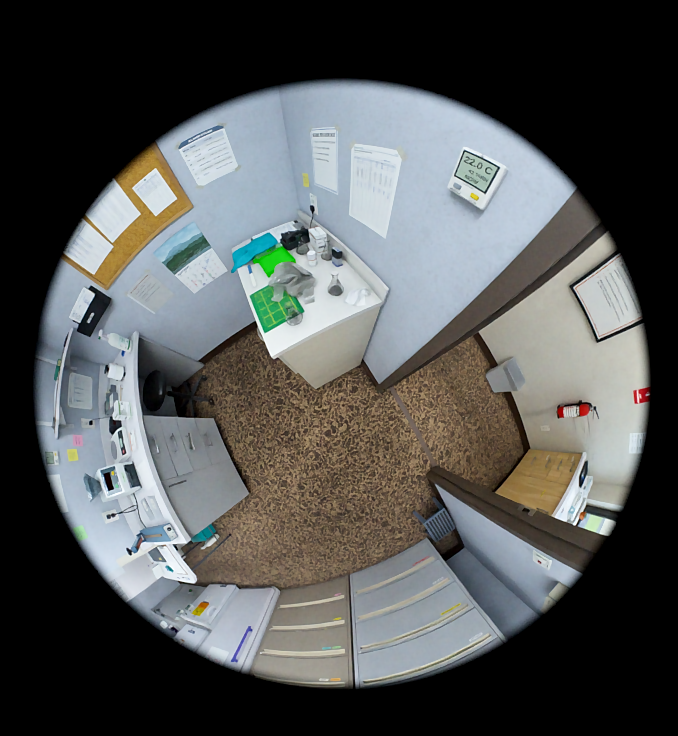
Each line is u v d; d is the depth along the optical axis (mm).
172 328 909
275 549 1150
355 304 608
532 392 1061
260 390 1461
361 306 611
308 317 602
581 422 528
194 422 1034
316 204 540
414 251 351
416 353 624
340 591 872
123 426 508
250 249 669
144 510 412
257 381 1477
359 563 1123
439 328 450
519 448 1309
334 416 1418
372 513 1248
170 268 552
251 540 1162
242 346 1547
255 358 1520
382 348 933
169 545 501
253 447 1364
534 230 84
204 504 703
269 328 593
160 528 352
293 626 472
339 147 199
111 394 505
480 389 1453
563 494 446
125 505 348
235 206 495
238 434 1384
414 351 651
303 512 1251
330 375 1293
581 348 448
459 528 1006
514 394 1306
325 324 596
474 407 1419
